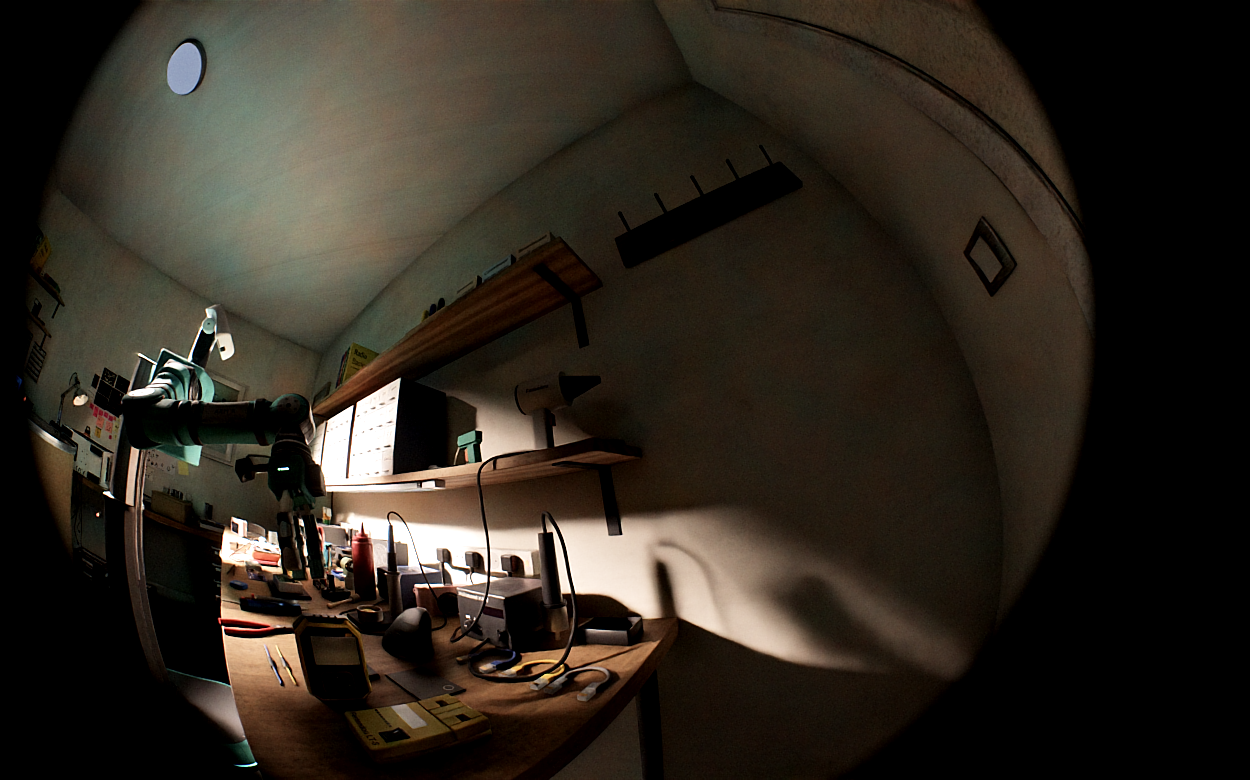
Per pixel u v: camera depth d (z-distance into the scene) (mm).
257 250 1298
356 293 1809
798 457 378
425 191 1303
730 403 486
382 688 145
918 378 277
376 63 735
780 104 514
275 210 1135
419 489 590
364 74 757
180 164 612
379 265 1646
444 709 120
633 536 478
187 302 1276
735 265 577
